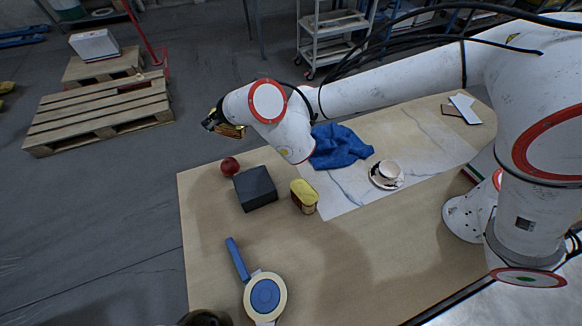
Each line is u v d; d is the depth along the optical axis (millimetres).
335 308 566
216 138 2092
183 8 4100
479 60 322
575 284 589
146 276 1386
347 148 831
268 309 522
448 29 2881
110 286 1356
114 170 1885
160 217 1622
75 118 2080
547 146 220
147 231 1560
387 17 2669
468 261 628
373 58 420
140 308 1285
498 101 271
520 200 326
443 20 2887
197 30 3522
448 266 621
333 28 2304
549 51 231
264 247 660
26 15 3526
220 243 669
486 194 559
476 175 757
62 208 1678
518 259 428
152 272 1399
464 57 329
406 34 3322
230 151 1992
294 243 666
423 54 369
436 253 642
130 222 1602
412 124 963
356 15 2312
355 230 687
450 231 680
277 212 727
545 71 223
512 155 240
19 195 1752
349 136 912
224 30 3506
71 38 2520
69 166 1919
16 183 1821
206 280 609
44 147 1928
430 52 363
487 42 273
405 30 2729
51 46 3272
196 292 592
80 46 2540
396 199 748
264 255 646
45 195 1749
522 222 356
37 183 1818
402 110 1020
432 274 609
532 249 397
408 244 659
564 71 209
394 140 909
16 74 2824
